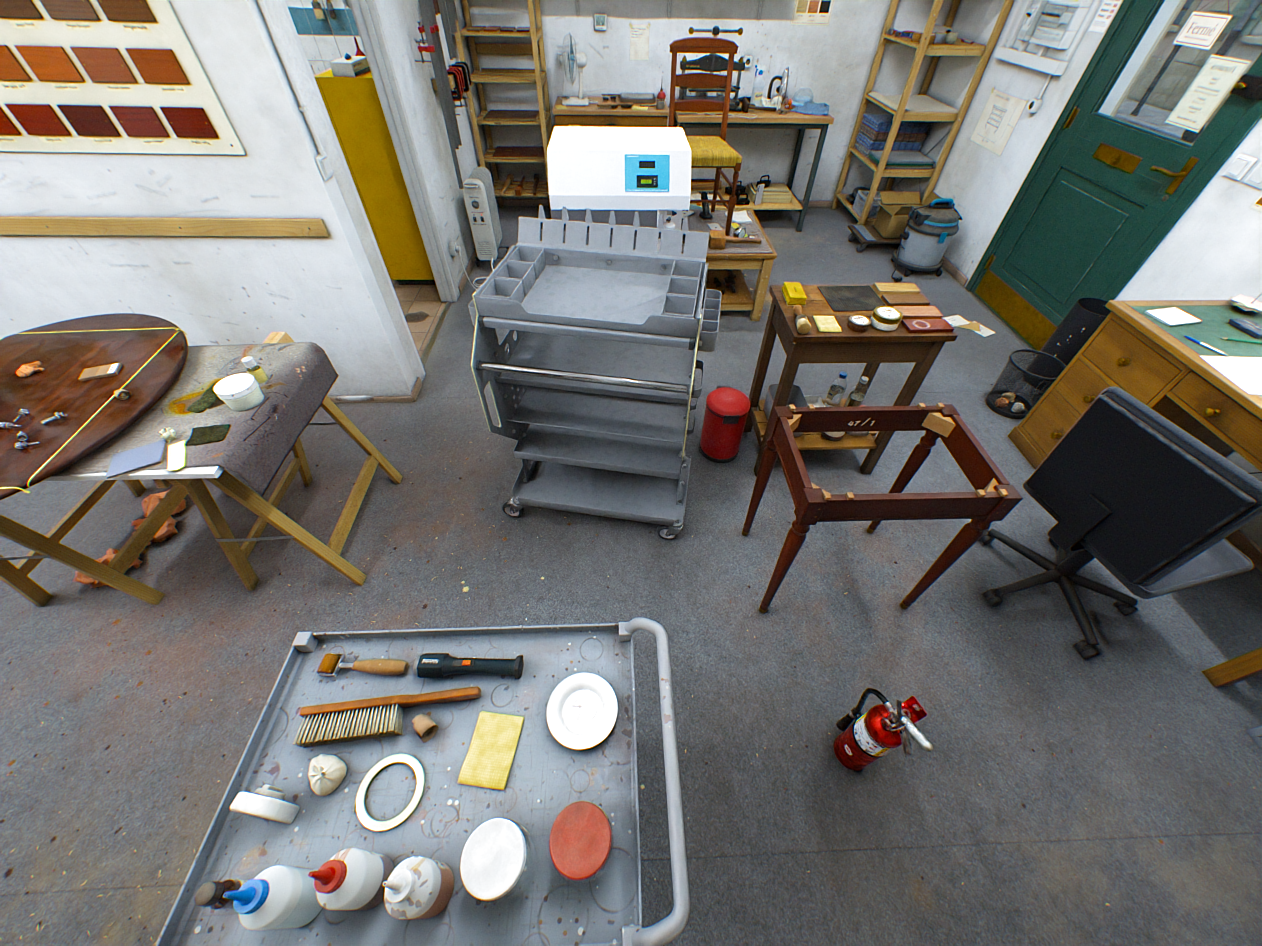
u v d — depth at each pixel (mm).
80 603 1803
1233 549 1511
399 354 2461
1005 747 1530
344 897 601
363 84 2647
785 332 1869
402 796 765
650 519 1932
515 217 4411
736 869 1315
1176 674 1696
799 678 1662
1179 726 1582
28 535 1508
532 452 1883
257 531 1817
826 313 1827
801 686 1644
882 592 1891
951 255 3777
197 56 1567
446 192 3192
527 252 1612
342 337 2331
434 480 2243
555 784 779
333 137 1918
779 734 1542
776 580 1627
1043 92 2956
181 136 1706
